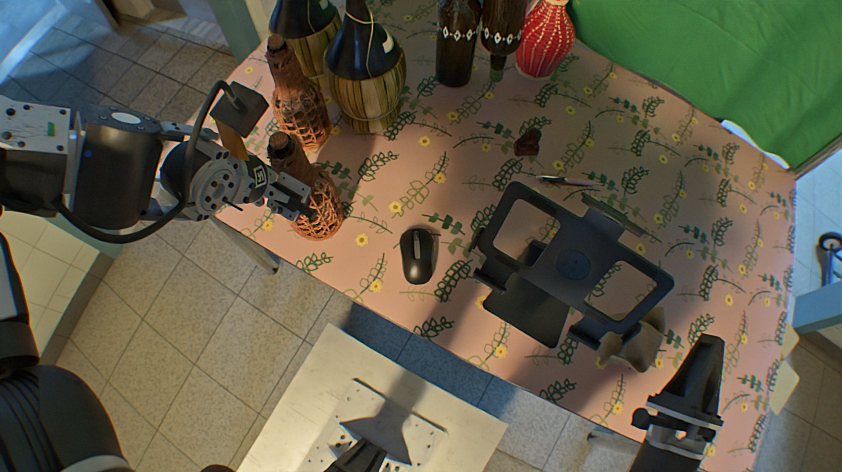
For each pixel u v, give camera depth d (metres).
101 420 0.178
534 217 0.696
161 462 1.156
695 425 0.249
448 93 0.793
